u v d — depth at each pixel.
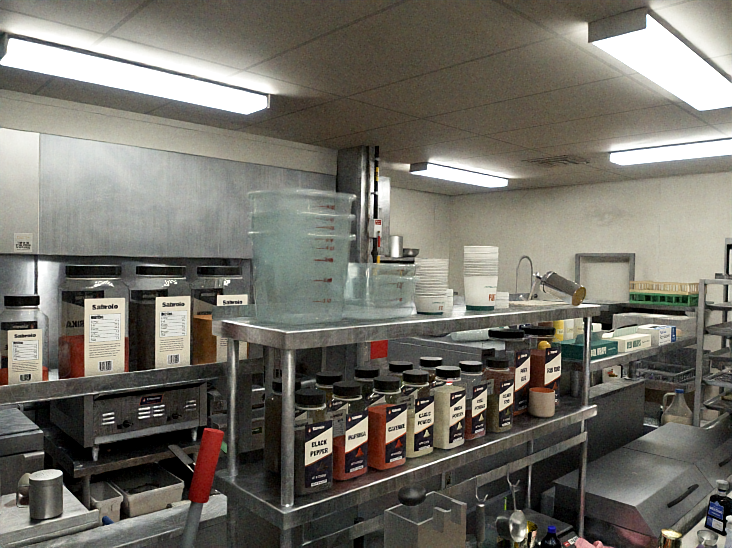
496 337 1.817
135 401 3.627
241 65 2.553
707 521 2.014
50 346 4.184
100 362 1.212
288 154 4.166
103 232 3.297
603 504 1.964
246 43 2.288
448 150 4.411
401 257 6.219
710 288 5.111
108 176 3.306
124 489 3.940
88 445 3.431
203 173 3.714
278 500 1.131
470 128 3.675
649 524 1.858
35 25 2.103
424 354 2.596
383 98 3.041
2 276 3.956
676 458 2.364
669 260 5.371
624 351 2.301
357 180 4.304
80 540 1.180
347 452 1.238
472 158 4.723
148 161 3.464
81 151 3.199
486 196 6.879
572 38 2.163
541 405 1.773
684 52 2.118
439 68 2.549
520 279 6.546
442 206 7.174
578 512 1.959
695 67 2.225
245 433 1.448
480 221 6.944
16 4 1.921
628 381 2.970
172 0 1.902
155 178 3.498
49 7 1.949
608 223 5.801
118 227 3.355
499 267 6.750
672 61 2.157
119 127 3.342
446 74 2.629
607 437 2.737
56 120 3.107
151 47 2.337
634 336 2.413
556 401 1.920
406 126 3.661
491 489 2.082
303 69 2.597
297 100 3.107
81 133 3.199
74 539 1.183
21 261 4.036
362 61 2.480
